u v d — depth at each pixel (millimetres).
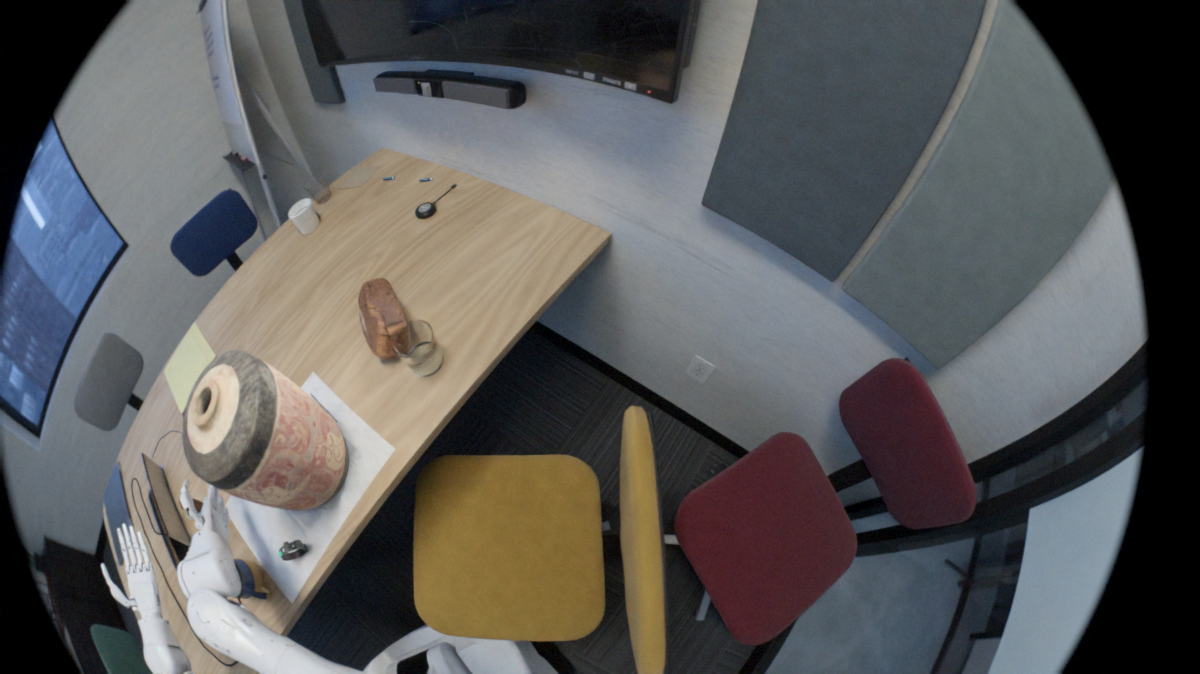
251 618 277
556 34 432
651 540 428
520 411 1465
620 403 1487
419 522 801
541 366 1554
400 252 865
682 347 1085
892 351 591
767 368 912
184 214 1100
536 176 879
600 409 1474
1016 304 274
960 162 240
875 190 390
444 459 876
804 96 358
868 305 548
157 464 560
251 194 1474
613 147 682
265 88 1106
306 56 808
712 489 812
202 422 320
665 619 394
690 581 1172
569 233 890
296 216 838
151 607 208
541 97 660
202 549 301
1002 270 273
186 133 831
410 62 717
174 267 1187
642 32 368
